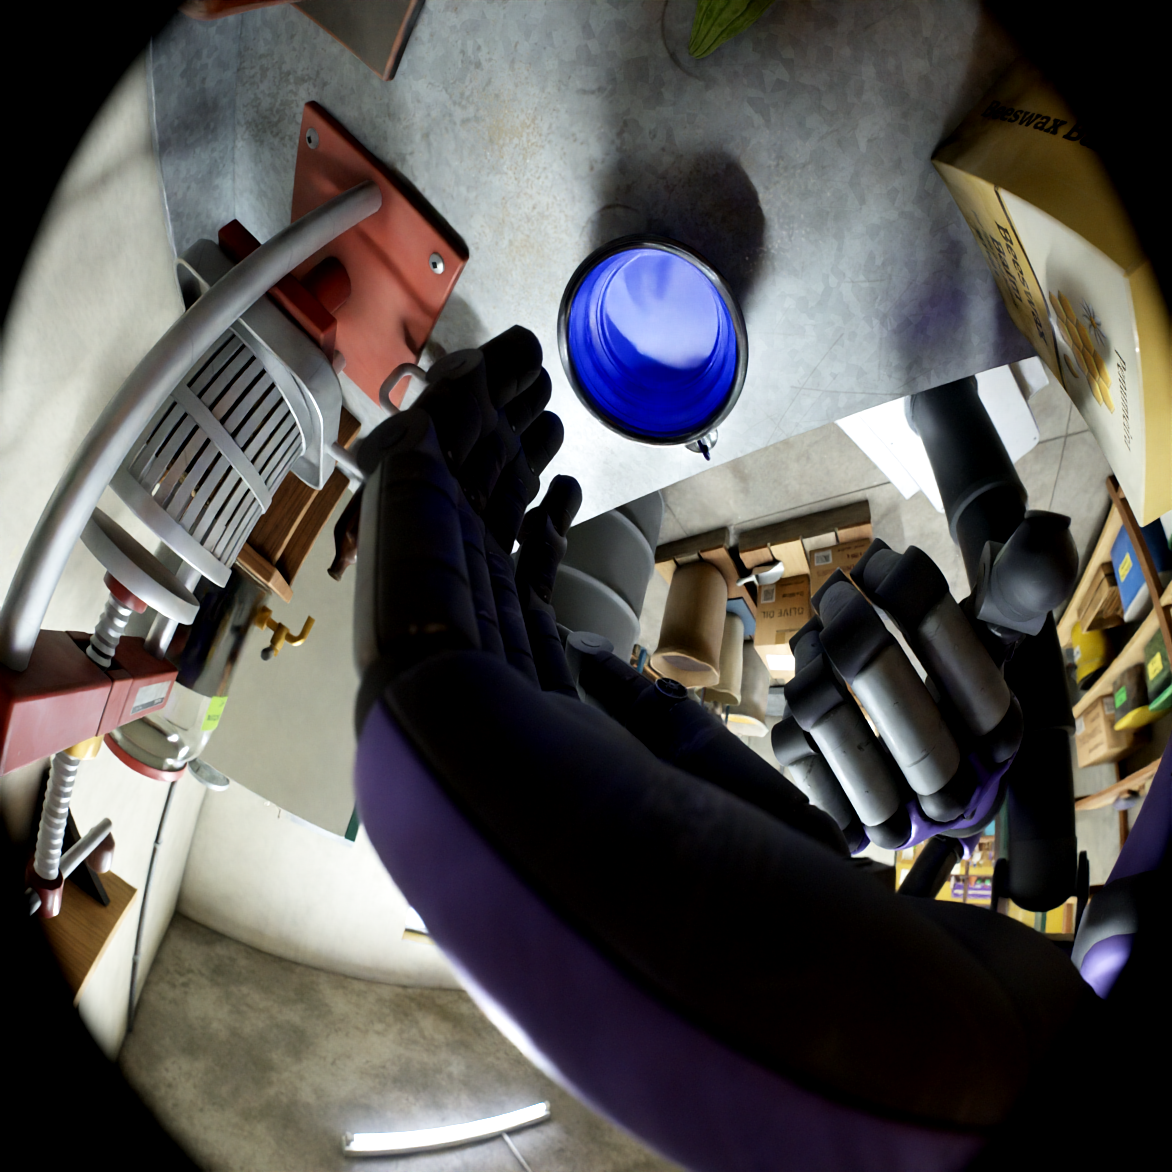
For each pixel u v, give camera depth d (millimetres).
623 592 1268
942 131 62
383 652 51
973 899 2667
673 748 127
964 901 1865
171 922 710
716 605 1538
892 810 119
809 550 1303
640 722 145
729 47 85
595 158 152
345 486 591
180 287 113
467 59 111
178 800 732
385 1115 700
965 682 96
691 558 1657
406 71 114
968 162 53
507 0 83
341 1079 748
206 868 1025
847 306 160
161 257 134
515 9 87
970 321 117
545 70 115
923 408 520
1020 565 59
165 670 170
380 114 137
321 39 84
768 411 243
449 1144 699
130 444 79
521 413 153
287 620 669
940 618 104
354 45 89
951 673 101
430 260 217
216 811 1163
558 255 208
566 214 184
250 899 1171
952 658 100
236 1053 478
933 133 66
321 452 225
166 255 139
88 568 176
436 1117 825
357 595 59
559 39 100
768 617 1463
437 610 56
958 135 55
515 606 146
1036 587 53
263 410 169
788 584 1457
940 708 125
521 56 109
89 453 56
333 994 1226
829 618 152
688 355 233
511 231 201
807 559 1368
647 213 170
